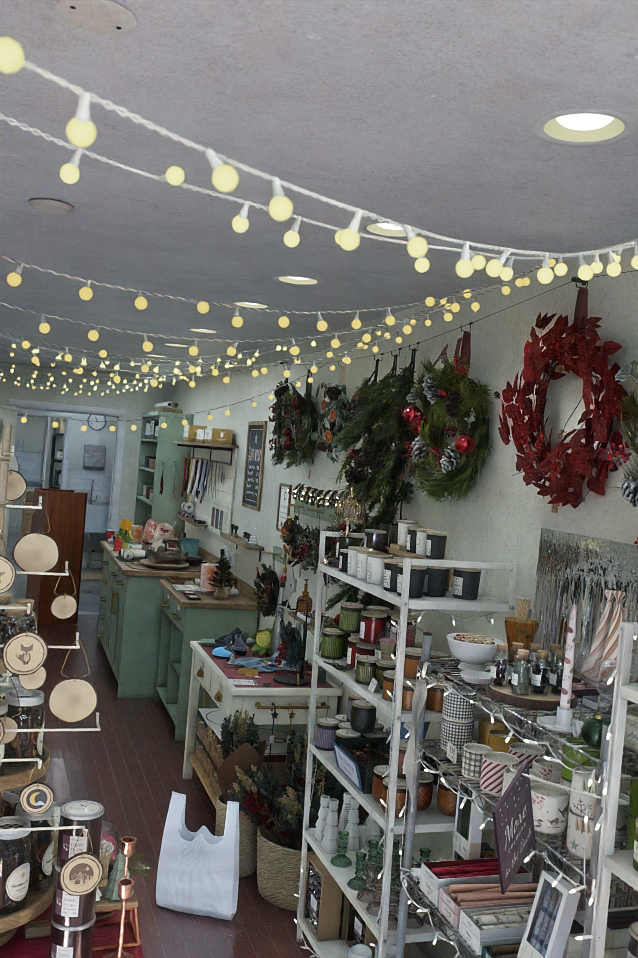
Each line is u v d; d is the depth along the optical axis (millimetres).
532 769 2213
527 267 2937
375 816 2778
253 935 3463
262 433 6022
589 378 2401
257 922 3562
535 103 1636
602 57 1436
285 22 1409
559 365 2520
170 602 6166
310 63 1549
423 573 2704
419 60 1502
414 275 3210
